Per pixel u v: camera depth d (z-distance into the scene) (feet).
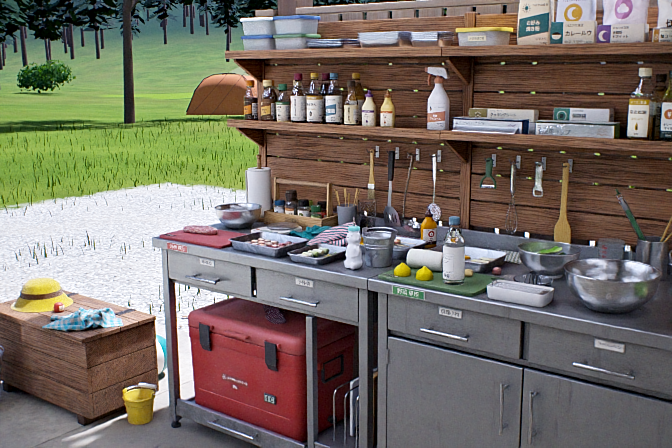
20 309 12.136
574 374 7.485
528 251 8.935
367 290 8.746
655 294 7.956
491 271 8.871
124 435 11.032
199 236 10.577
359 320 8.879
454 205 10.298
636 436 7.148
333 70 11.121
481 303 7.781
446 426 8.396
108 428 11.247
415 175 10.584
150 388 11.627
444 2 10.077
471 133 9.220
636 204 8.879
